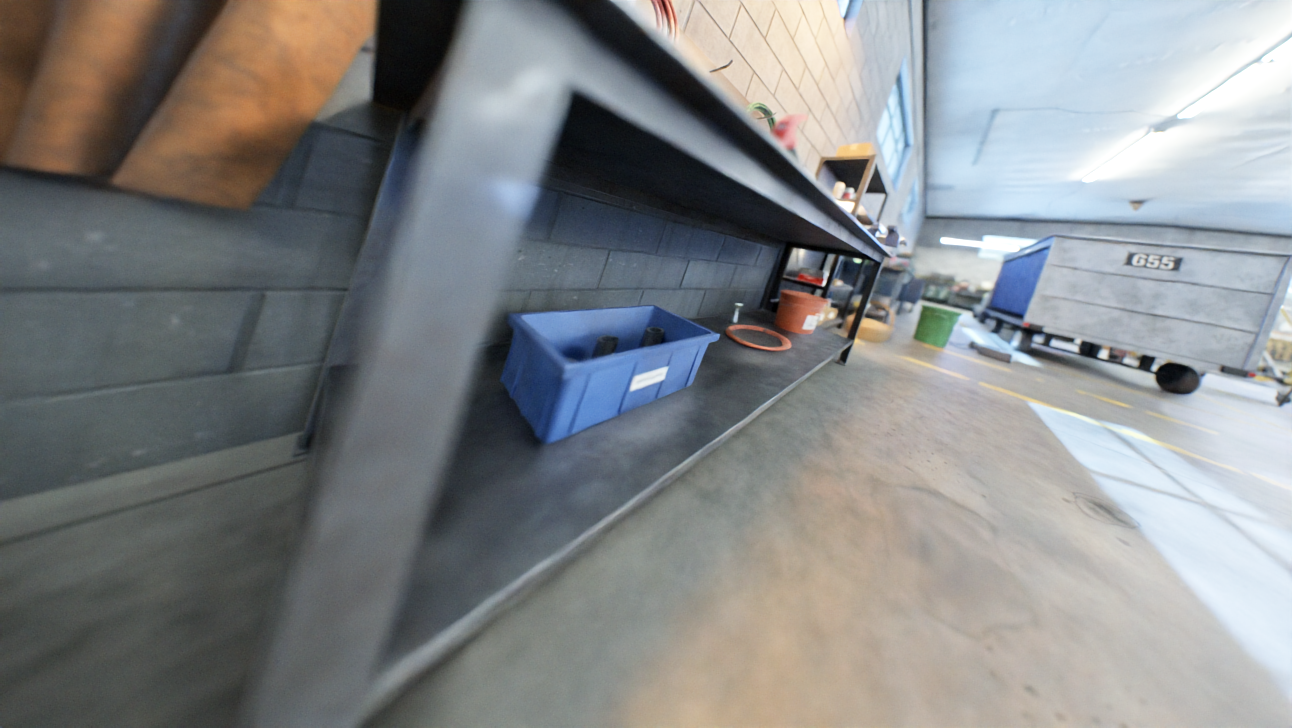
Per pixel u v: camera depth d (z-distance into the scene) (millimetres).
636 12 177
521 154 183
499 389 578
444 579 278
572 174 781
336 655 182
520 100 175
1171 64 3282
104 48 306
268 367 509
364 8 454
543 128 188
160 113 331
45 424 384
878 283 6656
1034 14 2983
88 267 376
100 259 380
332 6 416
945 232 11470
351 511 168
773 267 2003
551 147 579
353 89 493
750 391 780
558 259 845
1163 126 4338
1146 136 4600
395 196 550
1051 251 3058
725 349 1066
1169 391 2699
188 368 450
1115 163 5463
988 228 10717
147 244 400
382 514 180
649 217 1056
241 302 469
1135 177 5965
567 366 436
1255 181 5390
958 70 3891
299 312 516
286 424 541
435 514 333
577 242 874
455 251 171
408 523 192
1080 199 7605
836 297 3756
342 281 543
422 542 304
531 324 628
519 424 496
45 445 387
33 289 357
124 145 334
